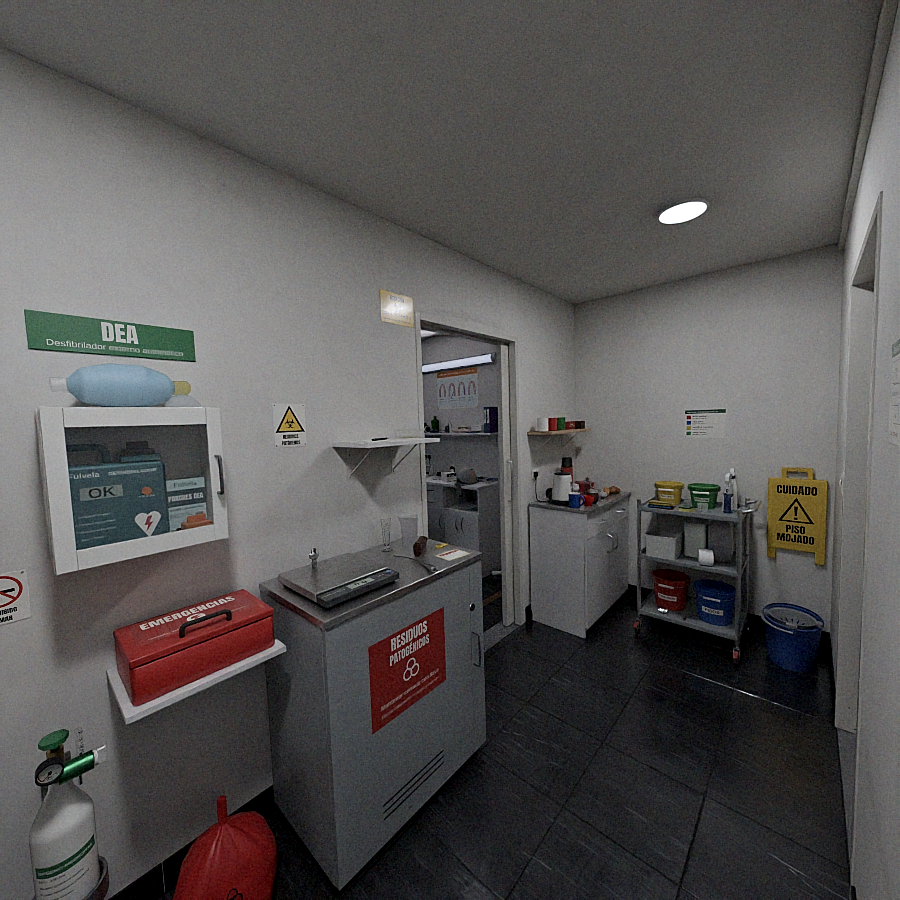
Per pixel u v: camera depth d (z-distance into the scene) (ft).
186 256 4.217
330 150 4.579
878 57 3.425
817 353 7.882
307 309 5.245
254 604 4.181
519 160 4.863
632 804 4.988
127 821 3.952
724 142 4.656
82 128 3.597
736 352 8.753
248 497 4.742
